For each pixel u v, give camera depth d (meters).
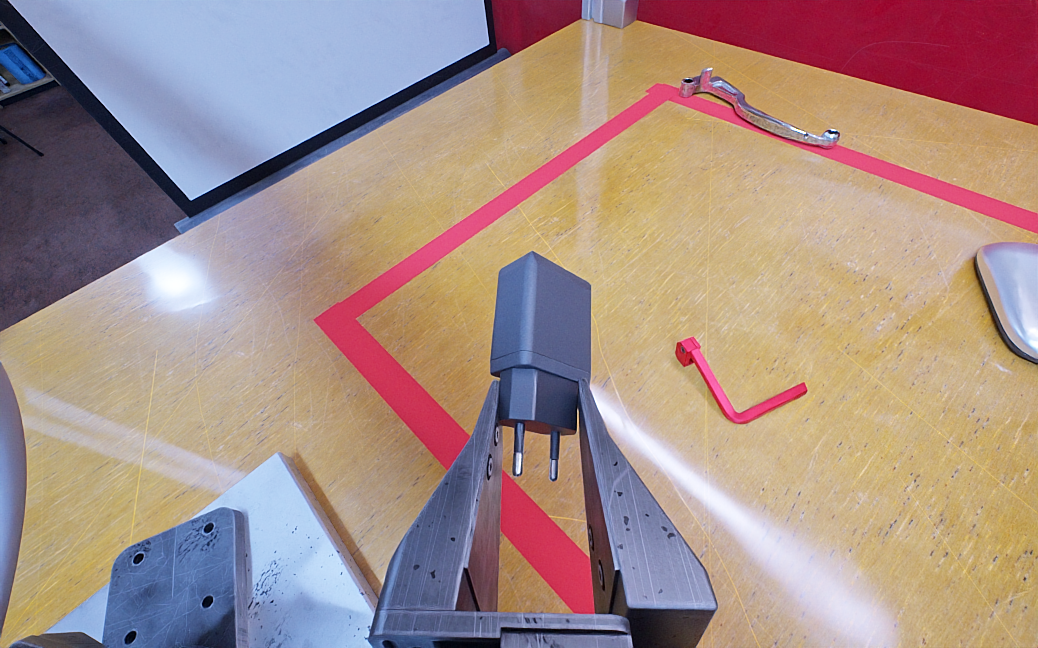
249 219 0.452
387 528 0.260
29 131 2.612
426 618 0.095
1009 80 0.537
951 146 0.408
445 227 0.414
